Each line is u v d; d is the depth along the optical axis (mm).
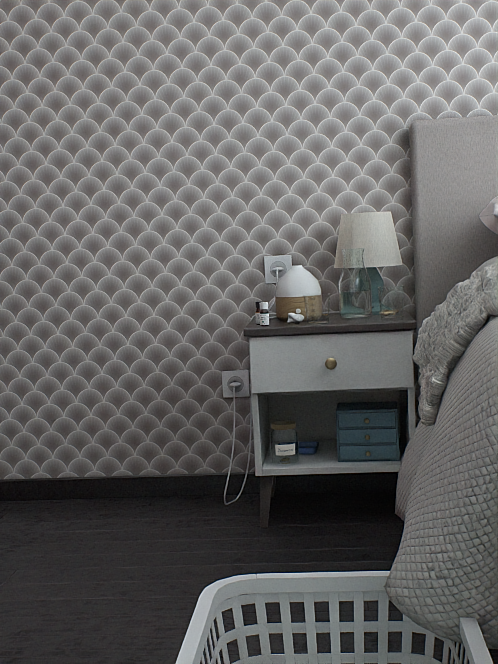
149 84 3003
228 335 3056
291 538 2617
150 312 3070
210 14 2968
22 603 2241
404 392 2772
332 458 2783
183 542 2631
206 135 3003
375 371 2626
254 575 1588
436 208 2899
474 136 2870
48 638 2031
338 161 2977
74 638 2024
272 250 3020
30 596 2283
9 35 3025
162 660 1896
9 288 3100
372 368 2626
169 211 3035
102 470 3132
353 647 1910
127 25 2992
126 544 2639
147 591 2276
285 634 1575
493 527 1344
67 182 3053
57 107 3033
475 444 1347
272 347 2643
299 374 2644
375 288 2853
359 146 2968
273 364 2647
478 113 2930
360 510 2845
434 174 2890
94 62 3011
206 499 3054
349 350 2627
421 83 2935
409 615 1413
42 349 3110
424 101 2939
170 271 3052
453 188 2889
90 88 3019
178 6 2973
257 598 1581
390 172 2968
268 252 3021
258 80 2974
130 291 3069
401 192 2970
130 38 2995
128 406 3105
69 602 2232
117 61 3004
